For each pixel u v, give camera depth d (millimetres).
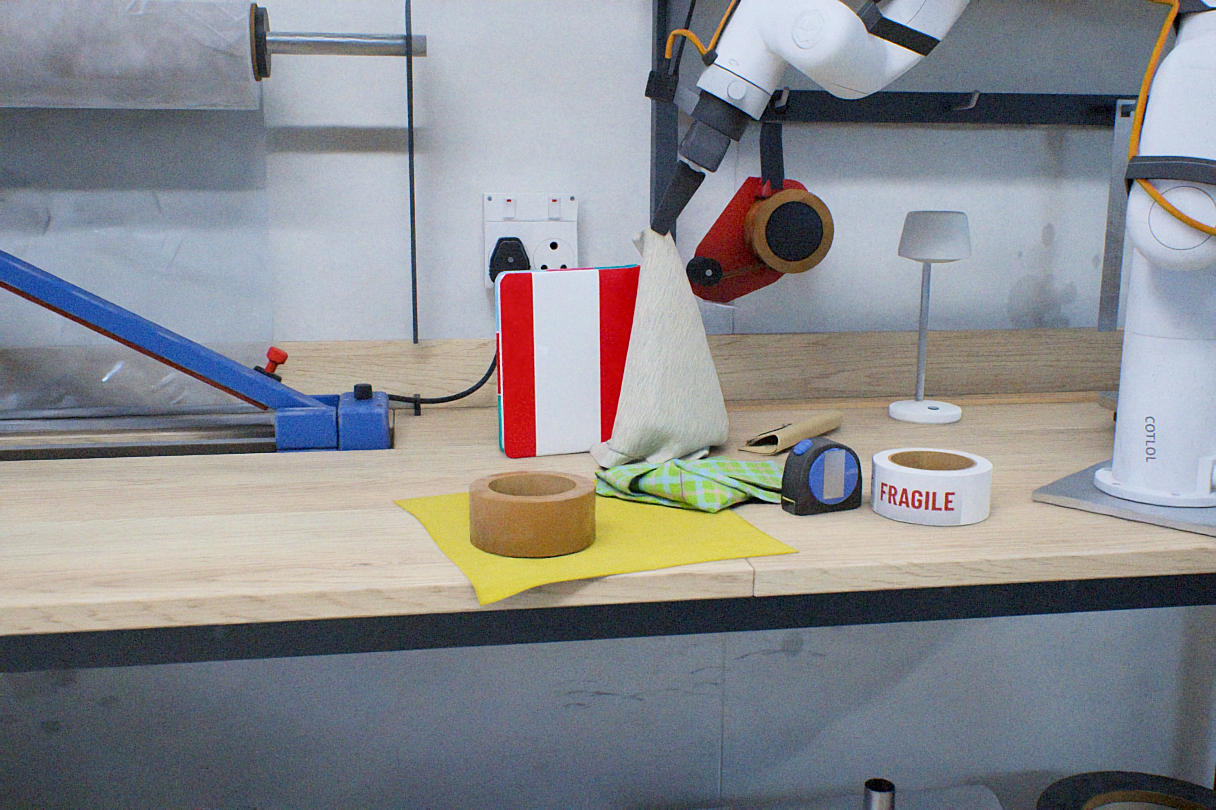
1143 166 1070
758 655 1820
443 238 1629
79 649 976
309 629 1003
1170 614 1919
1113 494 1194
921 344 1597
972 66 1697
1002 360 1751
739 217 1618
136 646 983
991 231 1749
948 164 1719
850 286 1731
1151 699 1943
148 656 986
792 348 1698
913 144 1706
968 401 1680
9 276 1350
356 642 1011
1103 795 1783
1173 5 1118
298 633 1002
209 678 1695
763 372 1698
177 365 1408
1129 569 1070
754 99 1290
